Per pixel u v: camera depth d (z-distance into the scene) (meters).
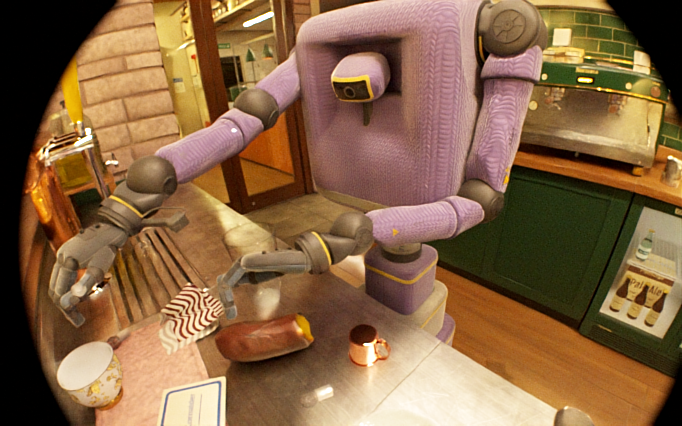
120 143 1.191
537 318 1.694
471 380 0.409
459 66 0.467
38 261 0.447
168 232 0.861
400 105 0.572
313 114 0.691
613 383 1.271
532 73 0.470
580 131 1.408
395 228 0.464
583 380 1.312
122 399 0.384
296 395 0.402
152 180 0.393
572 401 1.228
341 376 0.426
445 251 2.023
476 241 1.817
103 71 1.041
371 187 0.666
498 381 0.404
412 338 0.482
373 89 0.539
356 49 0.639
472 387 0.399
